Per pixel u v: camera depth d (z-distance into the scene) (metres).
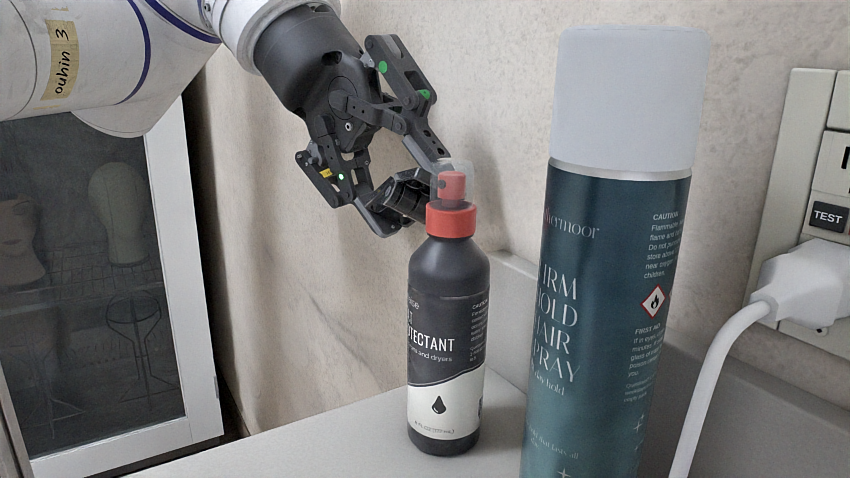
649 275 0.208
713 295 0.268
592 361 0.221
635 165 0.194
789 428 0.227
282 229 0.899
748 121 0.240
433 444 0.320
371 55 0.367
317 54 0.383
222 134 1.190
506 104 0.379
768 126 0.233
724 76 0.246
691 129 0.195
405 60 0.369
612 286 0.209
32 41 0.318
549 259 0.226
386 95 0.402
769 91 0.230
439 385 0.306
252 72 0.435
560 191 0.214
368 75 0.392
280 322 1.007
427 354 0.303
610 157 0.195
